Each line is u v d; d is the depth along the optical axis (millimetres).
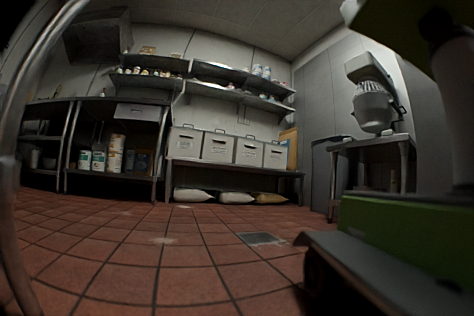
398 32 170
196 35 1809
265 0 1302
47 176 864
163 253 417
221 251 517
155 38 1503
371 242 216
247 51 2245
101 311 121
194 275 340
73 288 121
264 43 2229
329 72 1835
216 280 336
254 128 2344
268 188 2464
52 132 871
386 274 123
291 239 713
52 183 922
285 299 285
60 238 232
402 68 550
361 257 175
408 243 144
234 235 712
